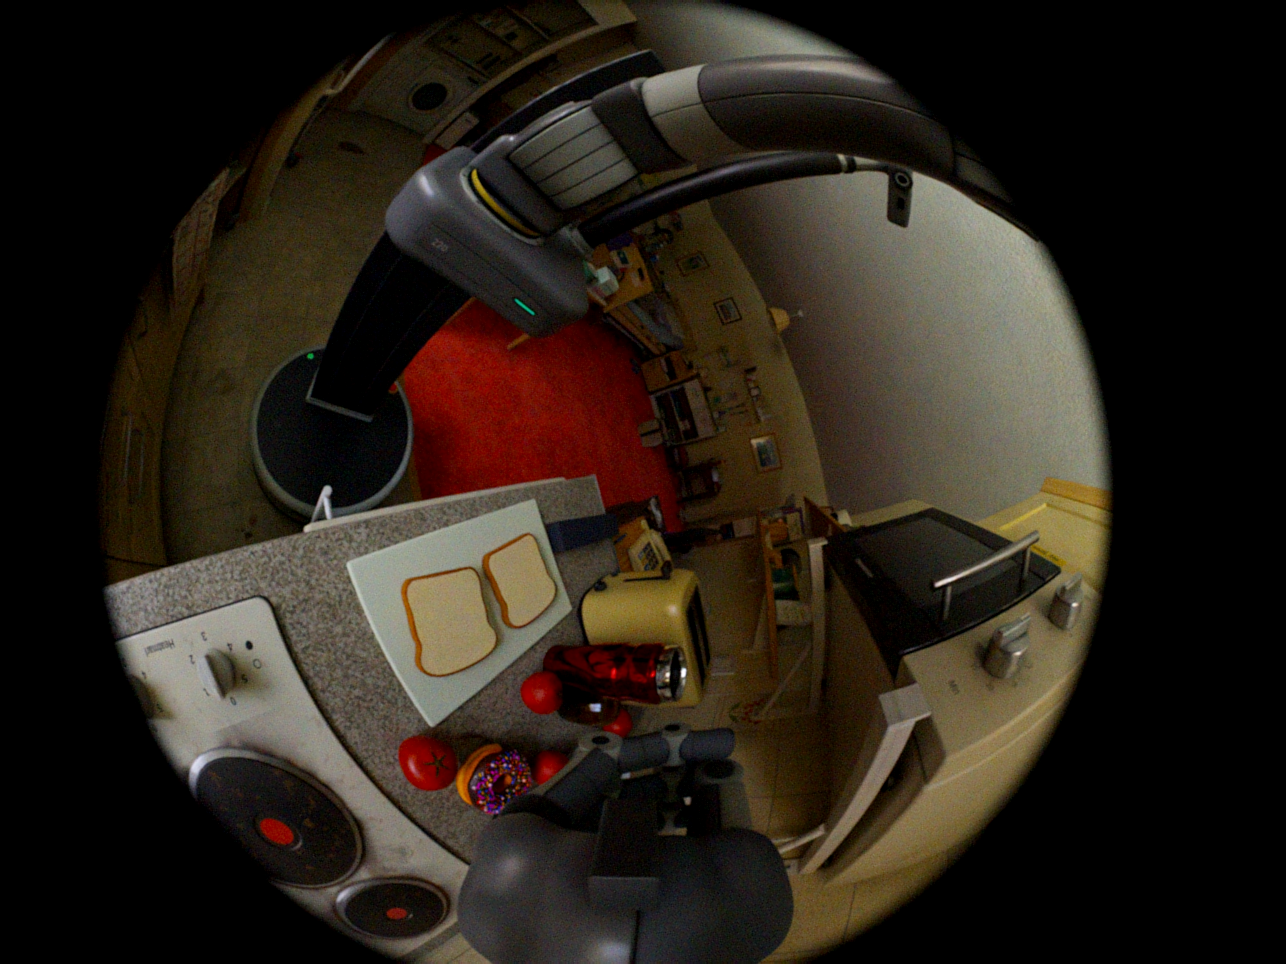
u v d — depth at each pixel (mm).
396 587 242
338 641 177
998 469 391
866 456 1915
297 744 90
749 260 3164
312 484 544
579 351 2716
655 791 104
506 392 1711
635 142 129
